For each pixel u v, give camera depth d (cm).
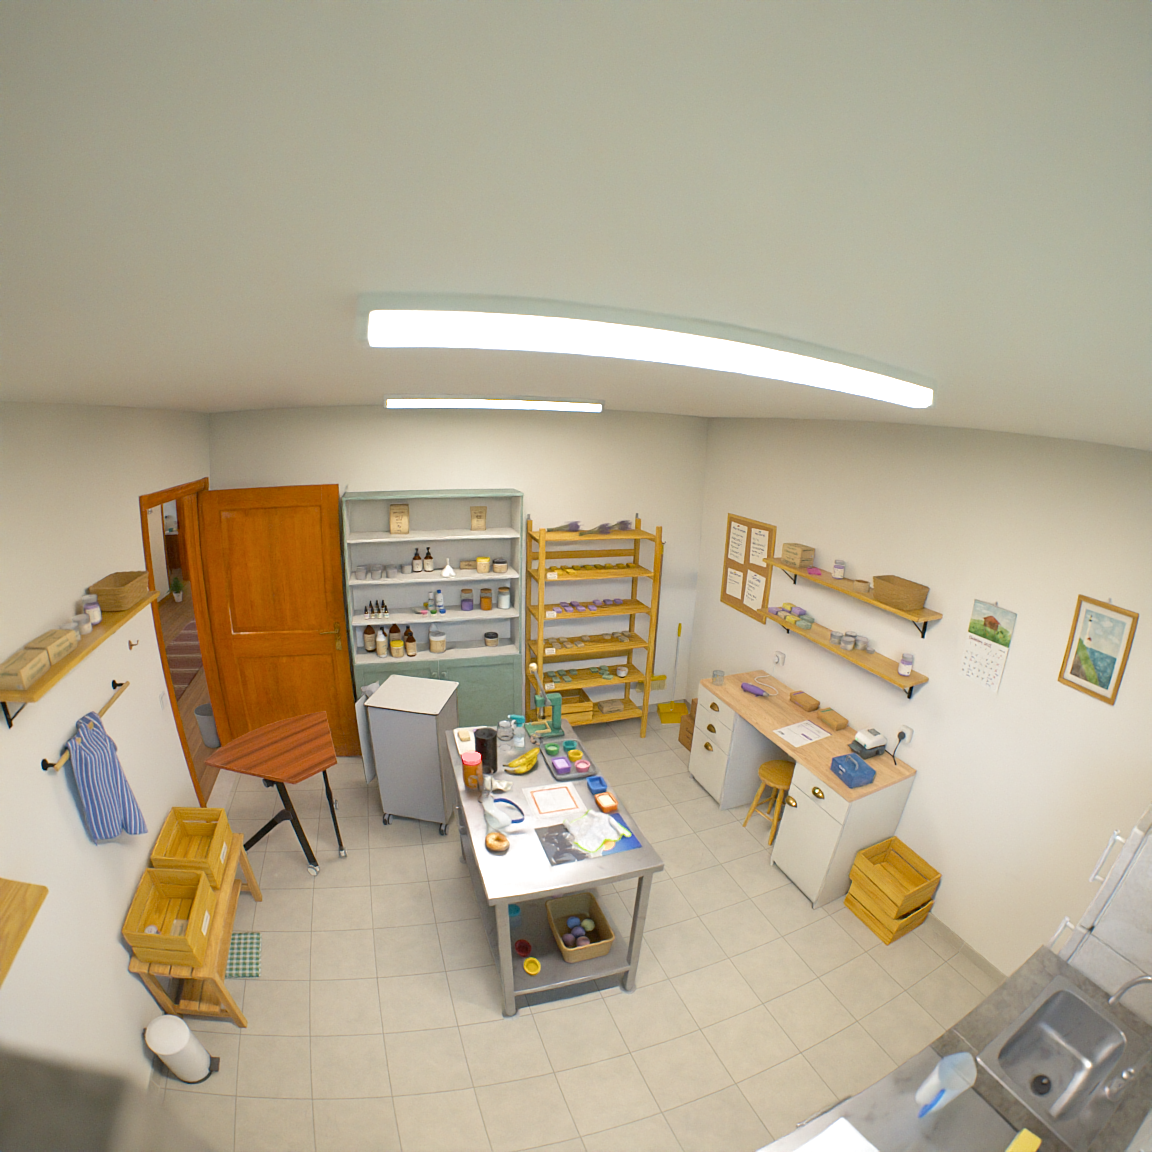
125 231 31.8
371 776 319.7
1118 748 141.1
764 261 51.7
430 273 61.5
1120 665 144.0
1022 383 87.2
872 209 33.8
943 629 237.5
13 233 23.4
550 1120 137.2
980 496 213.3
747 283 60.9
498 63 20.5
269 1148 100.3
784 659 362.2
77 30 9.0
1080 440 158.9
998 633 204.9
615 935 218.3
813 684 334.2
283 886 245.7
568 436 408.8
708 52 18.8
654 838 319.4
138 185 25.1
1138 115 11.0
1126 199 18.0
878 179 28.7
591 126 27.6
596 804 221.2
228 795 313.3
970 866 205.4
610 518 434.5
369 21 15.6
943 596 237.6
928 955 201.2
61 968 89.7
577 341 81.0
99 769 140.3
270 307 69.9
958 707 226.3
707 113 24.8
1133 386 60.2
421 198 38.5
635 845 195.1
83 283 40.3
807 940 228.1
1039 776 177.1
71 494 151.6
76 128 15.6
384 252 51.9
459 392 267.0
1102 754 148.0
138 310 56.8
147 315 60.5
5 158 14.5
